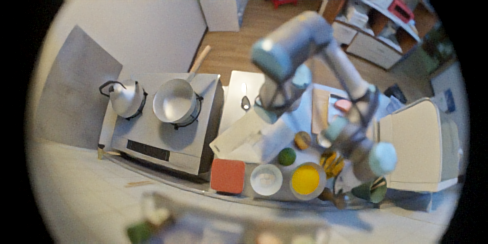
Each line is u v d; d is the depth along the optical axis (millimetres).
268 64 232
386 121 518
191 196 472
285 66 219
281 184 534
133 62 750
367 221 322
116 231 137
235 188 506
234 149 610
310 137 581
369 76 1520
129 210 223
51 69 177
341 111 604
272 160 596
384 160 190
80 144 437
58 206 74
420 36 622
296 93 454
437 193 358
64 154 272
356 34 1206
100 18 352
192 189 526
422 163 263
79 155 374
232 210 420
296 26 215
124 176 428
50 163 146
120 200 245
